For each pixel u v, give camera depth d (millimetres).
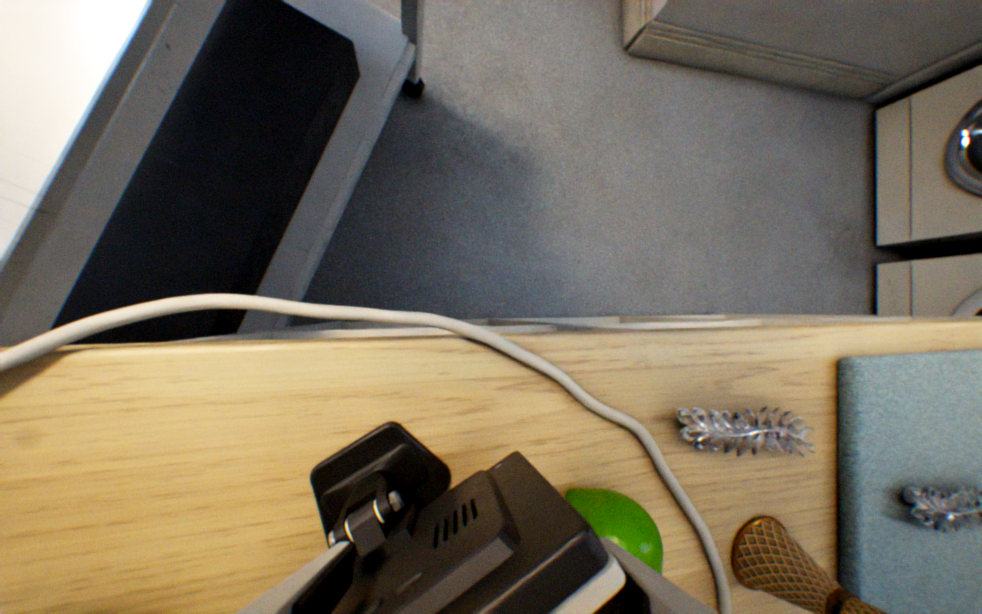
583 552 71
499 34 1053
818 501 216
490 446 164
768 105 1313
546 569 70
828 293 1392
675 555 190
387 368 153
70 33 207
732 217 1273
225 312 617
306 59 633
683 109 1218
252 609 63
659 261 1196
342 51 648
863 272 1441
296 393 144
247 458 140
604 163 1143
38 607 124
